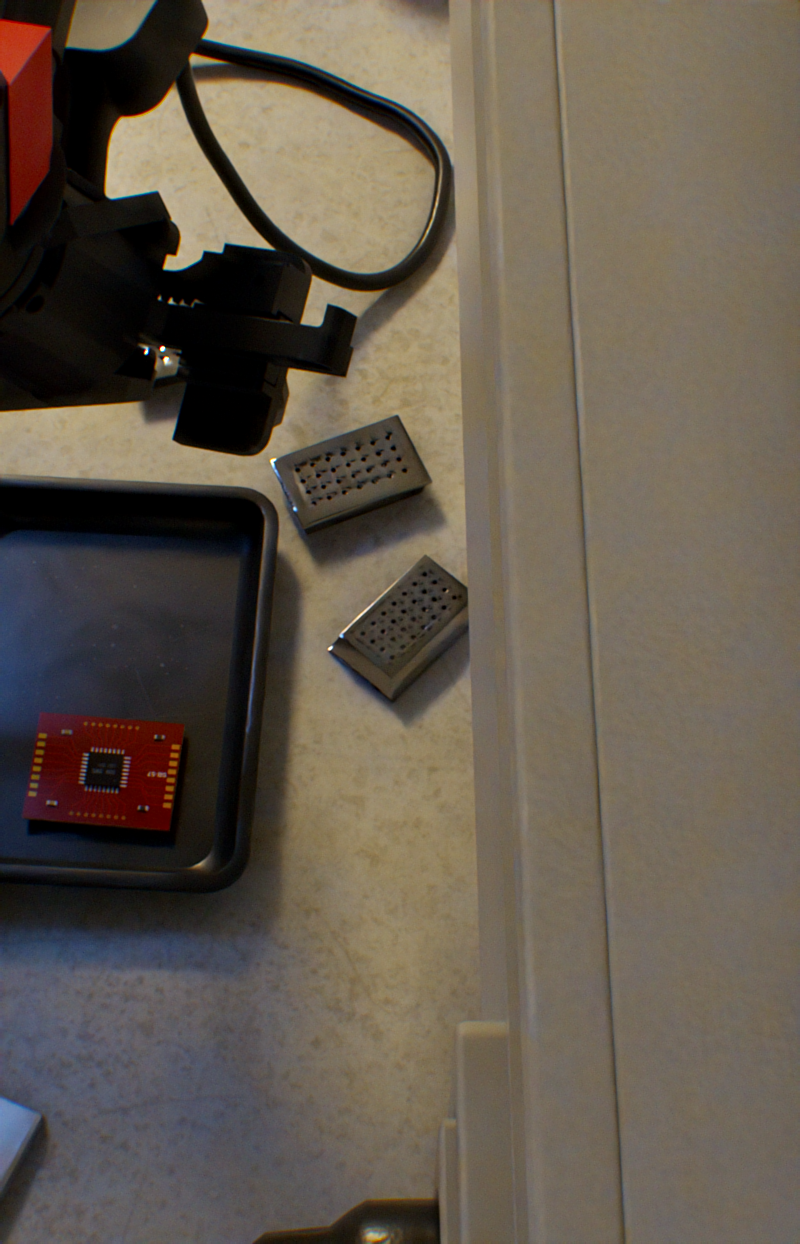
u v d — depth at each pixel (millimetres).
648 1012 444
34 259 702
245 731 895
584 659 476
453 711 920
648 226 524
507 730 489
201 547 947
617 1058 440
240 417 768
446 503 961
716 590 484
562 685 474
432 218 1015
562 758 467
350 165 1036
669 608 482
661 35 548
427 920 882
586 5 552
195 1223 830
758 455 498
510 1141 458
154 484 941
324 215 1024
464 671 928
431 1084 854
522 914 454
